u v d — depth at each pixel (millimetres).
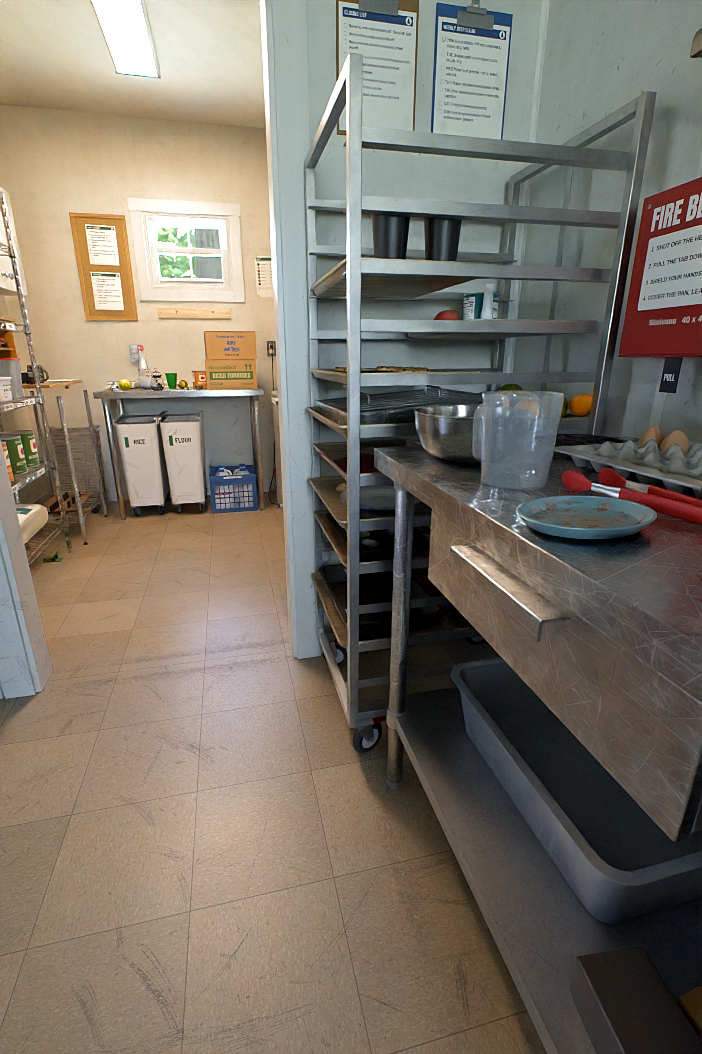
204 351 3765
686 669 350
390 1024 847
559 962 718
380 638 1311
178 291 3588
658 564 468
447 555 745
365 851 1143
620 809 955
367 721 1368
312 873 1095
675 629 357
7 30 2380
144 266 3492
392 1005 871
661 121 1077
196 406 3874
